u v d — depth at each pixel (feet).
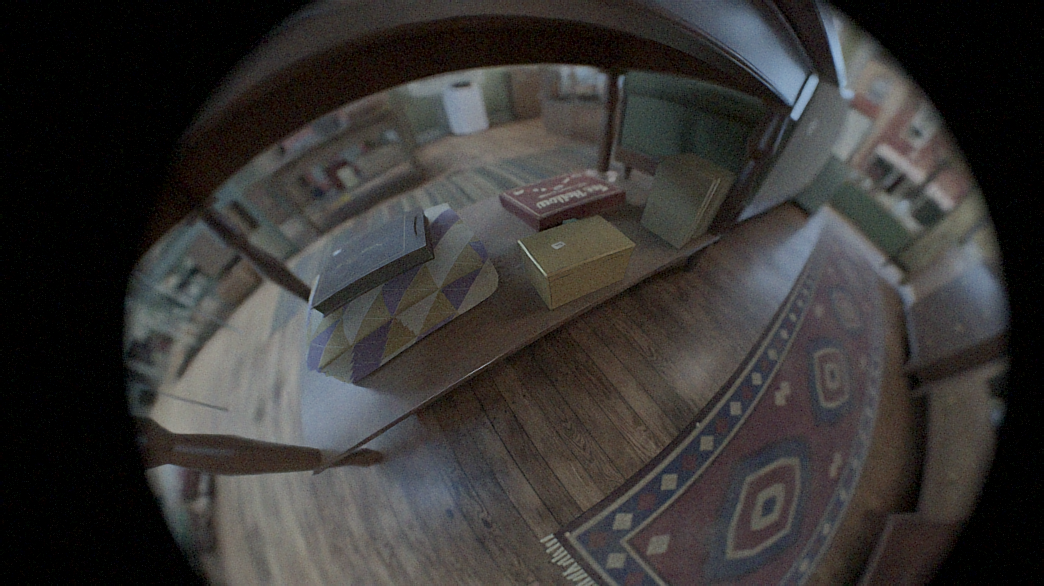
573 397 1.813
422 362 1.254
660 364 1.951
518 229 1.875
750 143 1.039
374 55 0.471
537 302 1.466
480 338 1.336
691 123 1.748
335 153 2.451
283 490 1.140
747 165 1.194
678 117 1.801
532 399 1.802
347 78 0.497
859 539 0.847
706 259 2.681
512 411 1.751
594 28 0.759
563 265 1.139
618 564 1.165
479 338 1.336
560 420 1.723
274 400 1.612
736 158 1.666
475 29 0.622
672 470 1.504
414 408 1.121
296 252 3.214
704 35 0.231
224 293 2.206
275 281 1.109
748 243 2.984
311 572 0.788
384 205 3.734
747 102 1.099
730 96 1.166
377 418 1.072
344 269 0.997
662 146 2.278
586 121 5.185
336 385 1.152
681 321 2.177
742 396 1.771
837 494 1.176
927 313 1.514
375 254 1.039
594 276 1.338
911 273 2.441
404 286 1.053
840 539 0.930
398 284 1.061
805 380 1.819
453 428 1.666
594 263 1.212
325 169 2.678
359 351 1.024
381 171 3.513
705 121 1.610
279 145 2.977
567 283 1.257
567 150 4.875
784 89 0.474
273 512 0.980
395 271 1.071
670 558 1.160
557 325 1.415
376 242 1.103
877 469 1.186
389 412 1.095
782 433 1.572
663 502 1.387
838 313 2.331
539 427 1.694
